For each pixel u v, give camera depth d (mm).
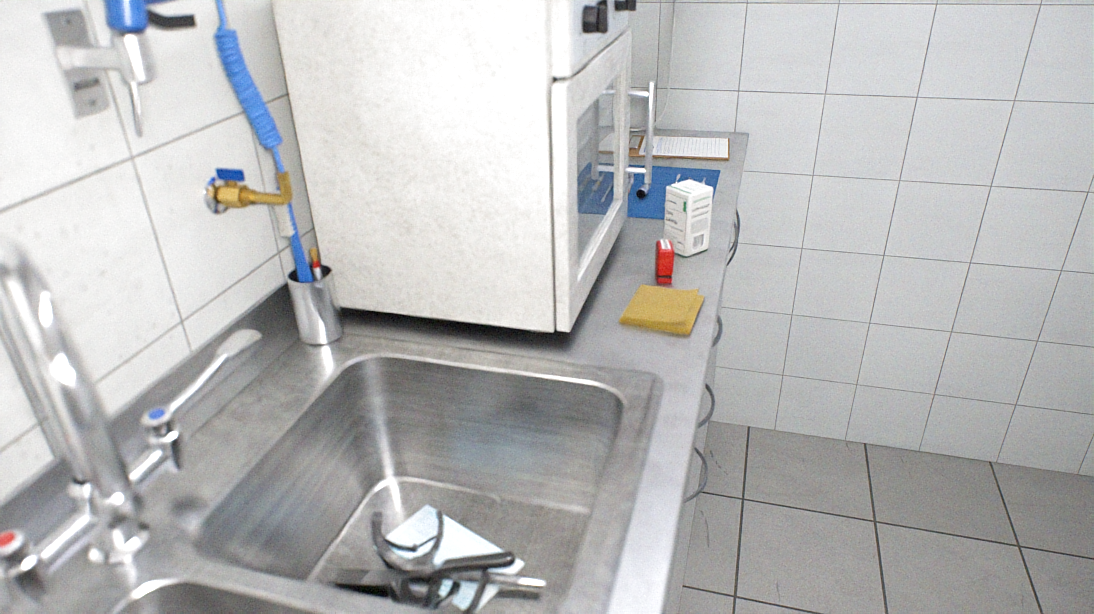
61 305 730
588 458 976
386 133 930
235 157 947
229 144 934
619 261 1232
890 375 2069
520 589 902
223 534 772
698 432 1558
